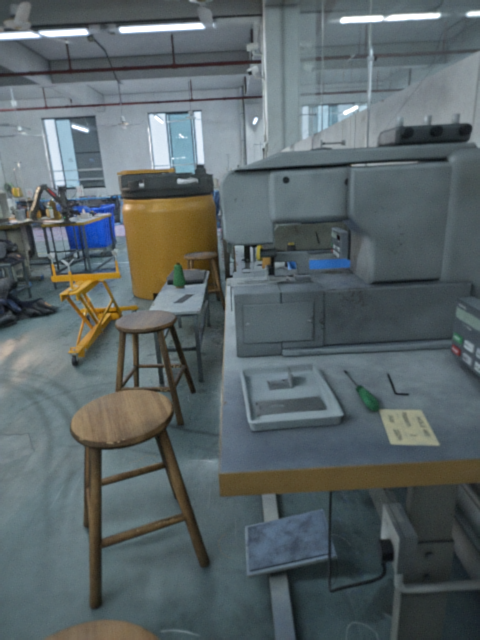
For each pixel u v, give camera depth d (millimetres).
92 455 1162
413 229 916
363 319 952
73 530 1503
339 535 1425
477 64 1084
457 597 1200
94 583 1205
